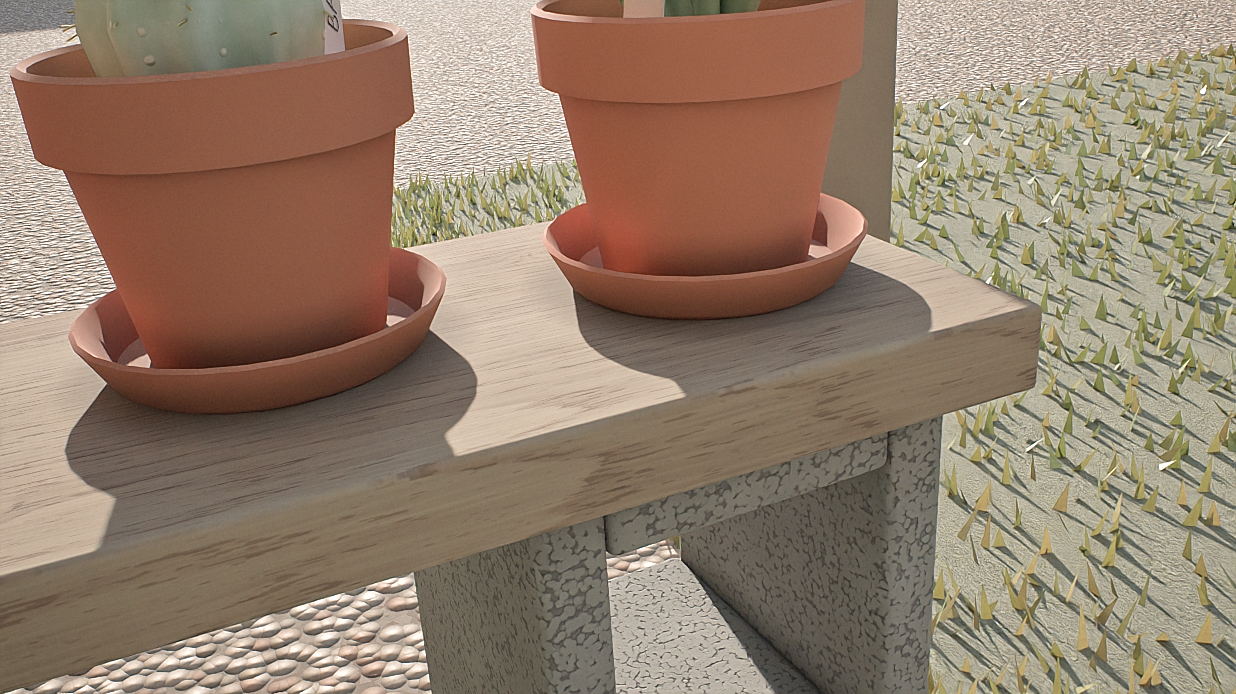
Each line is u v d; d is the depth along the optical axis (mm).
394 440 393
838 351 440
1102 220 1956
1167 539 1075
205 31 383
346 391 432
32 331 510
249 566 358
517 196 2305
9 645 334
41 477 382
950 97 2943
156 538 344
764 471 464
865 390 445
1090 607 988
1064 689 896
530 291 521
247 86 370
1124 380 1388
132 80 364
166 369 401
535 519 399
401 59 421
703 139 448
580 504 405
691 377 426
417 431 398
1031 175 2189
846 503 534
